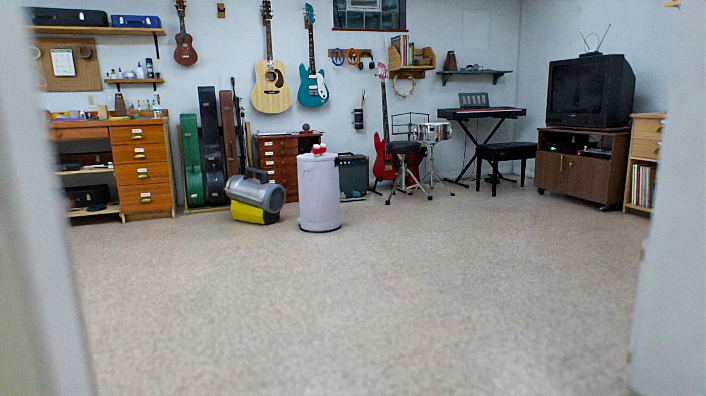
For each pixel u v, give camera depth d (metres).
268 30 4.073
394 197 4.336
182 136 3.846
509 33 5.048
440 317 1.952
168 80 4.015
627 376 1.511
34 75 0.495
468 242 2.941
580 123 3.697
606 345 1.700
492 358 1.637
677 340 1.278
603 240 2.905
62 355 0.494
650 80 3.664
